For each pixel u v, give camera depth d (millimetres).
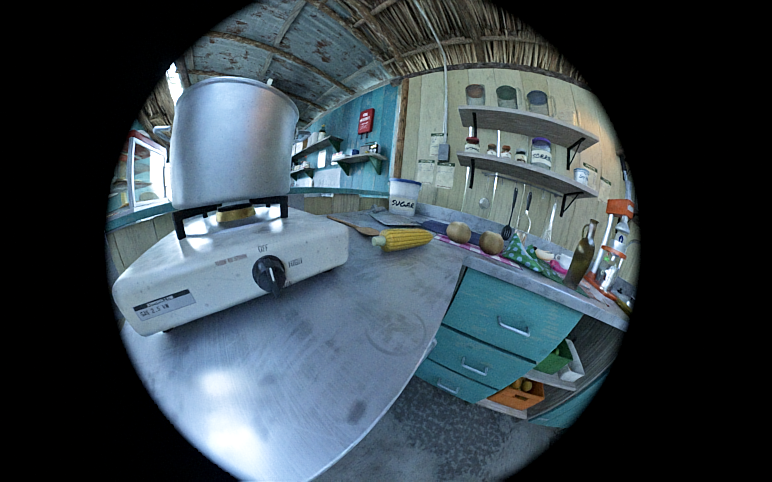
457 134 680
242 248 90
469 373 375
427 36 311
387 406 55
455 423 316
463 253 339
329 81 976
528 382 267
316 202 633
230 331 76
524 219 545
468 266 340
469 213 790
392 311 146
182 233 73
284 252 122
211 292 68
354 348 99
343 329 117
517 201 554
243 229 126
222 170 85
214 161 75
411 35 320
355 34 341
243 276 92
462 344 394
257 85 65
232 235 106
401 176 1049
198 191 73
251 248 97
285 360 75
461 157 587
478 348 350
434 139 789
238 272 88
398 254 294
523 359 226
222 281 76
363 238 367
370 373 79
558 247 389
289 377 63
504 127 434
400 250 316
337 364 83
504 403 268
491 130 524
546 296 184
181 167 51
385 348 102
